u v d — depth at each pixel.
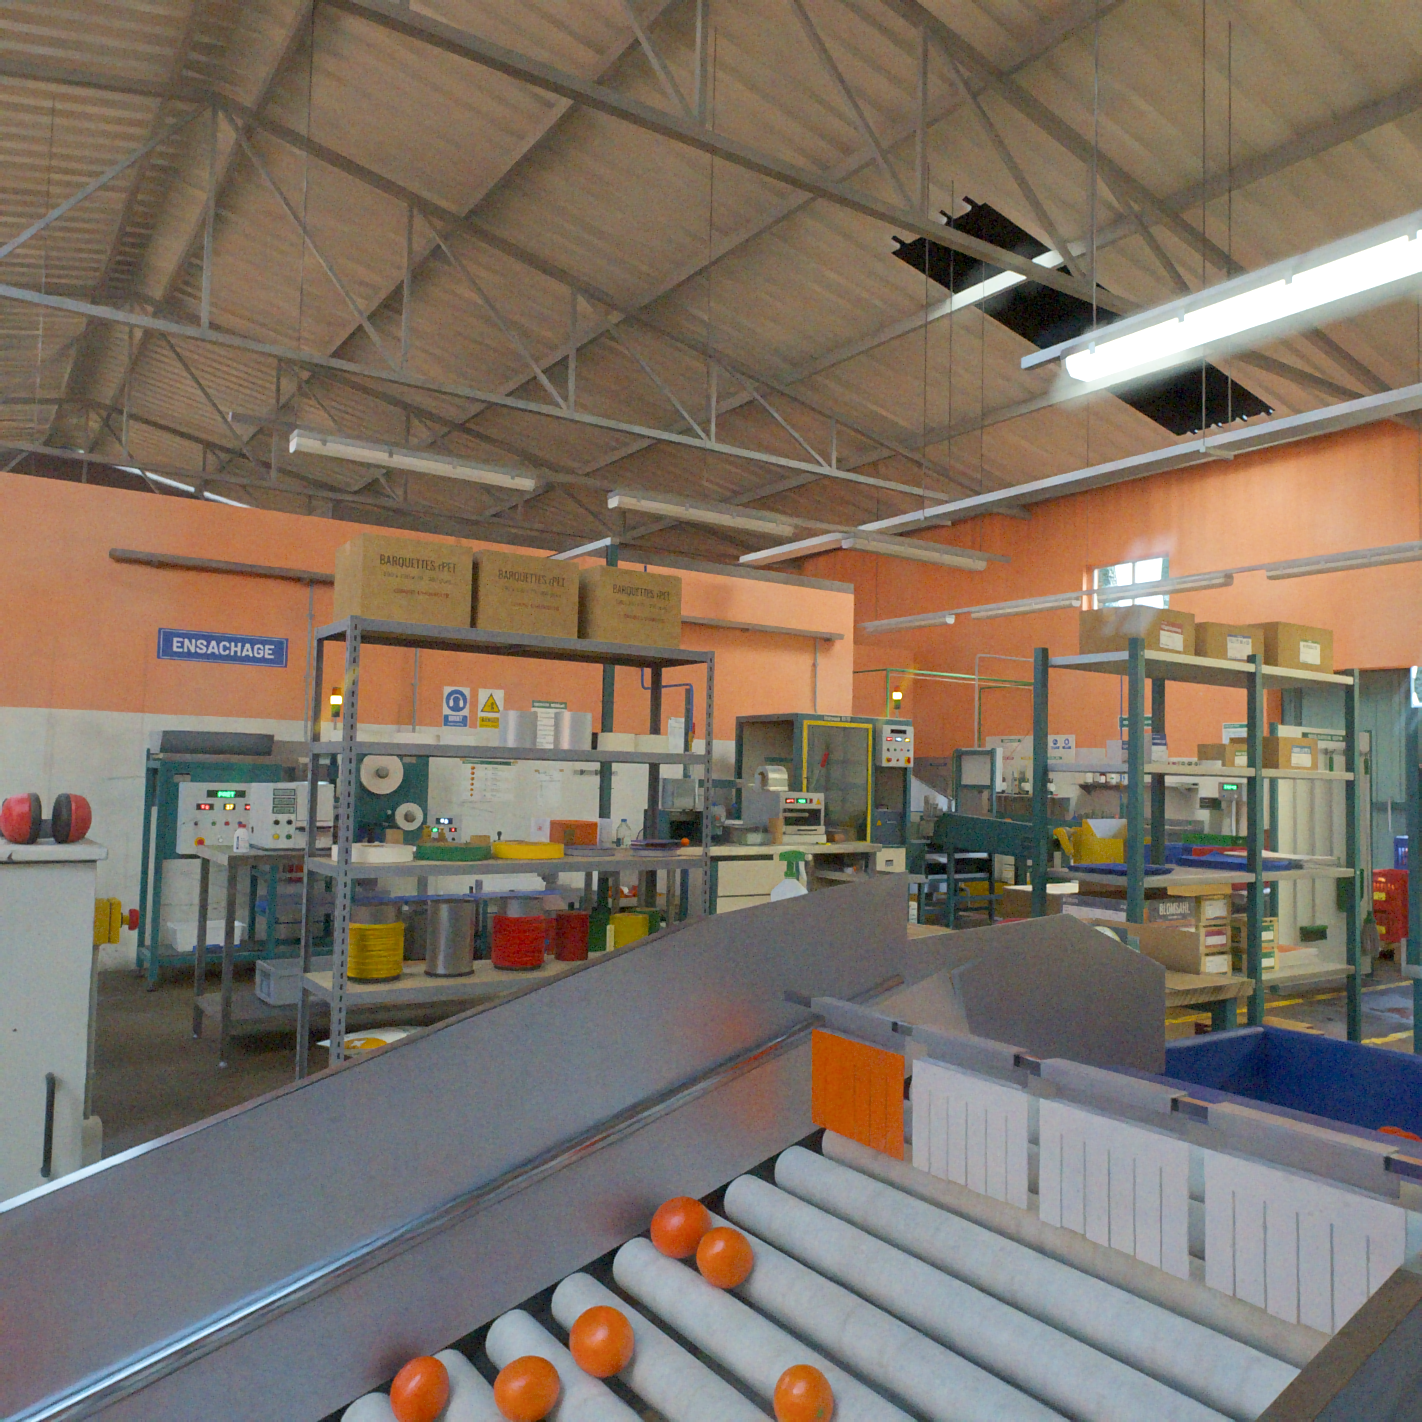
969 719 14.093
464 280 10.827
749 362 11.364
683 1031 1.336
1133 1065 1.799
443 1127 1.171
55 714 6.958
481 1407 1.040
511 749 4.222
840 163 8.130
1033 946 1.677
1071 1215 1.057
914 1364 0.978
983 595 14.003
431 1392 1.044
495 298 11.129
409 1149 1.150
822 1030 1.362
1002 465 12.607
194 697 7.398
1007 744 13.543
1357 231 7.855
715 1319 1.097
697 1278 1.167
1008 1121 1.123
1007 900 7.544
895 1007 1.515
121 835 7.138
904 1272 1.101
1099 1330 0.989
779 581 10.098
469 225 9.591
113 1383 0.985
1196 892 6.770
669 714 9.417
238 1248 1.058
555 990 1.246
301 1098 1.093
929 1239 1.161
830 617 10.413
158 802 6.517
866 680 14.488
